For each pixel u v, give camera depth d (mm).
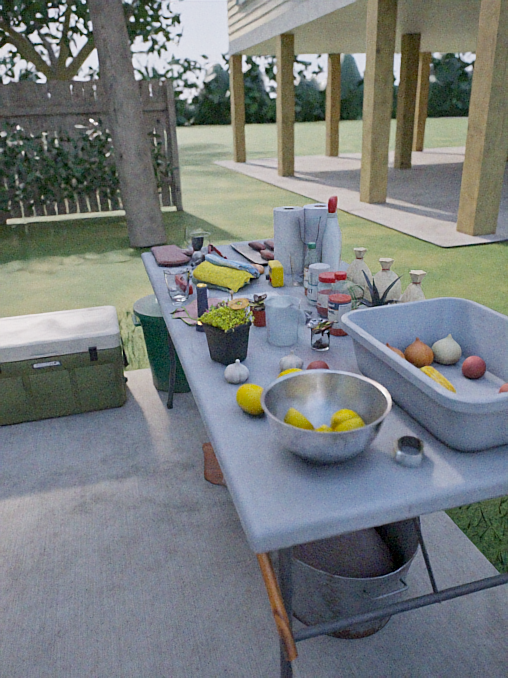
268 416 913
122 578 1670
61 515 1944
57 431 2466
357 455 905
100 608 1571
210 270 1877
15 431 2478
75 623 1528
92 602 1592
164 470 2168
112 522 1901
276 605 941
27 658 1434
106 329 2521
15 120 7093
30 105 7072
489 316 1223
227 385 1220
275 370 1281
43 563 1738
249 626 1499
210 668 1390
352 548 1471
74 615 1552
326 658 1404
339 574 1444
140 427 2472
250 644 1448
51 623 1530
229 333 1261
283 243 1981
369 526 848
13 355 2385
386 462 936
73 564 1729
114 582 1657
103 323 2596
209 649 1439
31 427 2506
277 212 1953
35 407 2512
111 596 1609
